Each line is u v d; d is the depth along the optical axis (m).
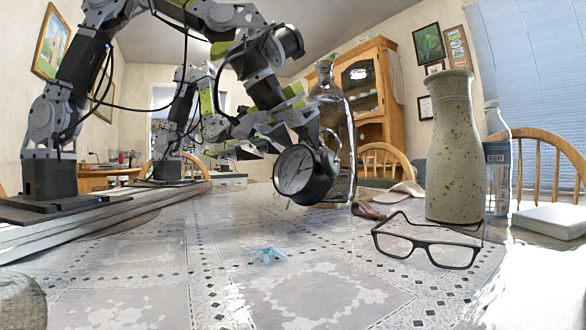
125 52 2.298
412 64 1.866
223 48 0.322
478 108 1.368
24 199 0.203
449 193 0.290
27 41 0.559
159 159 0.649
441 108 0.314
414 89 1.882
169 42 2.316
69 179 0.261
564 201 0.809
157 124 6.745
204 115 0.634
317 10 1.973
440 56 1.582
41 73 0.709
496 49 1.136
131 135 2.679
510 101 1.116
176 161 0.677
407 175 0.891
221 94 4.725
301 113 0.323
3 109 0.485
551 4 0.712
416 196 0.553
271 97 0.355
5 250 0.116
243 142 0.532
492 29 1.124
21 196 0.222
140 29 1.905
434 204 0.314
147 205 0.433
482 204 0.271
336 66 2.416
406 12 1.819
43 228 0.171
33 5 0.527
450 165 0.291
